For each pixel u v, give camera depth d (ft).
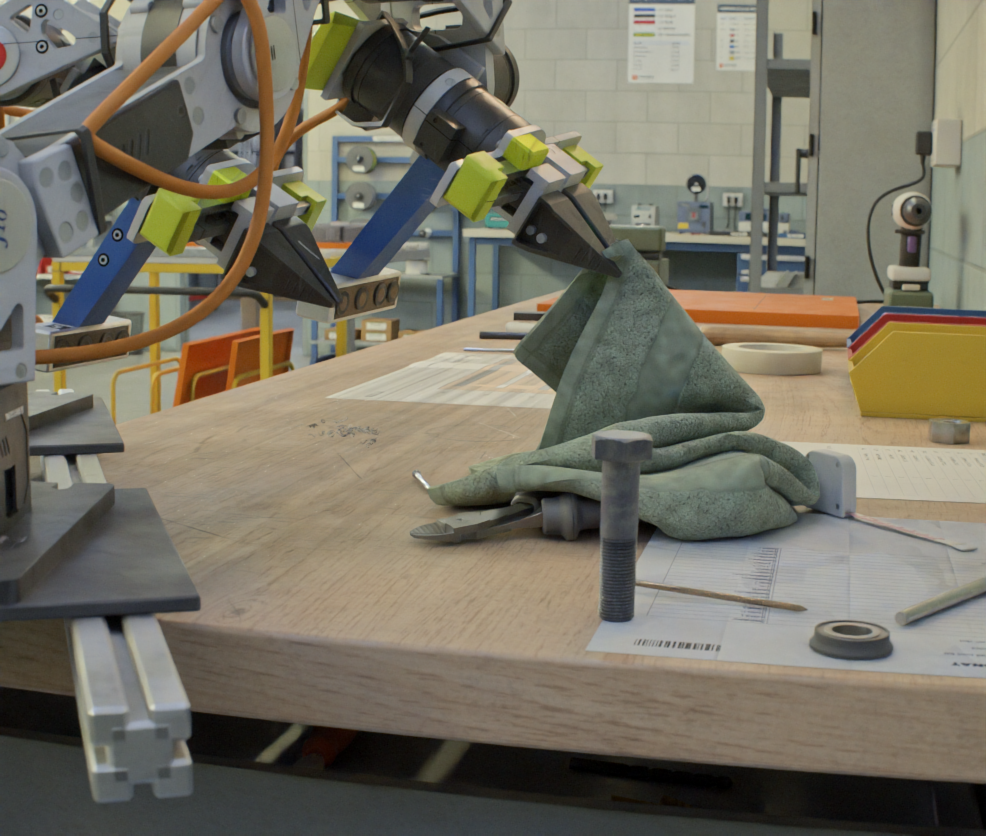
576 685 1.896
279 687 1.993
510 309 7.944
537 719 1.915
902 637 1.990
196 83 2.197
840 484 2.755
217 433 3.640
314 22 2.423
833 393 4.636
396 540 2.535
